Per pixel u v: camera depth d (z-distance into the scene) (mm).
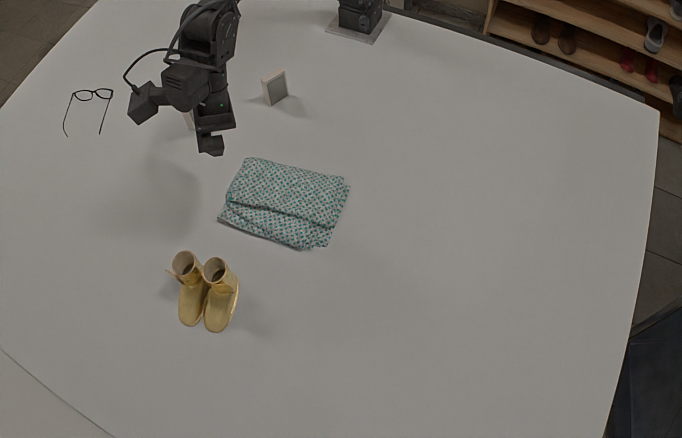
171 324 976
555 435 860
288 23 1384
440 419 886
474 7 2357
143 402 899
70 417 790
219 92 803
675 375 1130
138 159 1170
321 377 928
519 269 1024
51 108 1265
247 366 938
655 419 1188
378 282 1017
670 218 1897
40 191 1133
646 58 2019
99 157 1176
